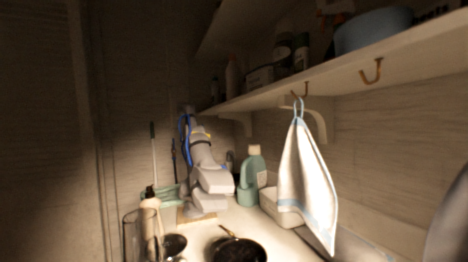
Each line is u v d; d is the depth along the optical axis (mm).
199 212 686
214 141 1427
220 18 840
